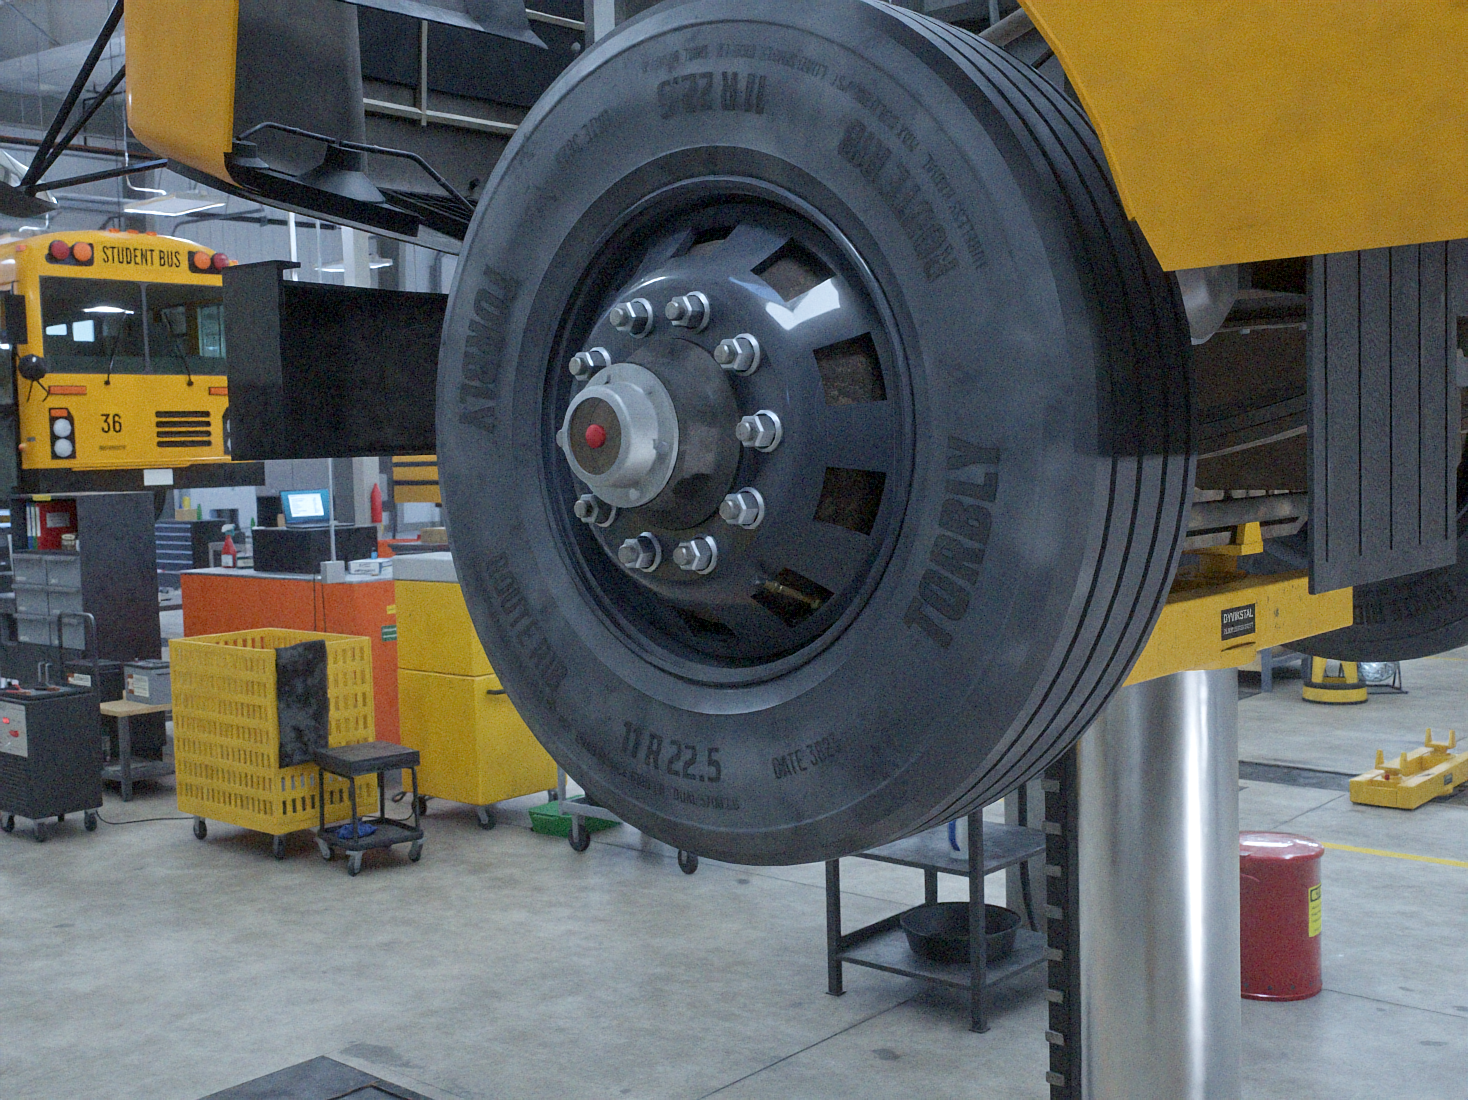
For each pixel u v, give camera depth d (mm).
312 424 2664
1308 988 5203
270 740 7274
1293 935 5169
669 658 1981
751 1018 5176
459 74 3615
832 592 1826
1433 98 1229
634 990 5477
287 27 2903
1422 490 1538
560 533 2086
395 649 8933
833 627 1785
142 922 6468
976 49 1722
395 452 2789
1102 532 1591
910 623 1689
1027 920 5872
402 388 2841
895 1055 4827
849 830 1780
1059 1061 2897
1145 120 1405
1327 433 1364
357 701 7606
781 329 1754
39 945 6199
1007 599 1613
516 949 5969
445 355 2173
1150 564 1689
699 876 6907
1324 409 1363
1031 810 5828
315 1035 5142
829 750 1772
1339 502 1392
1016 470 1593
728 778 1875
